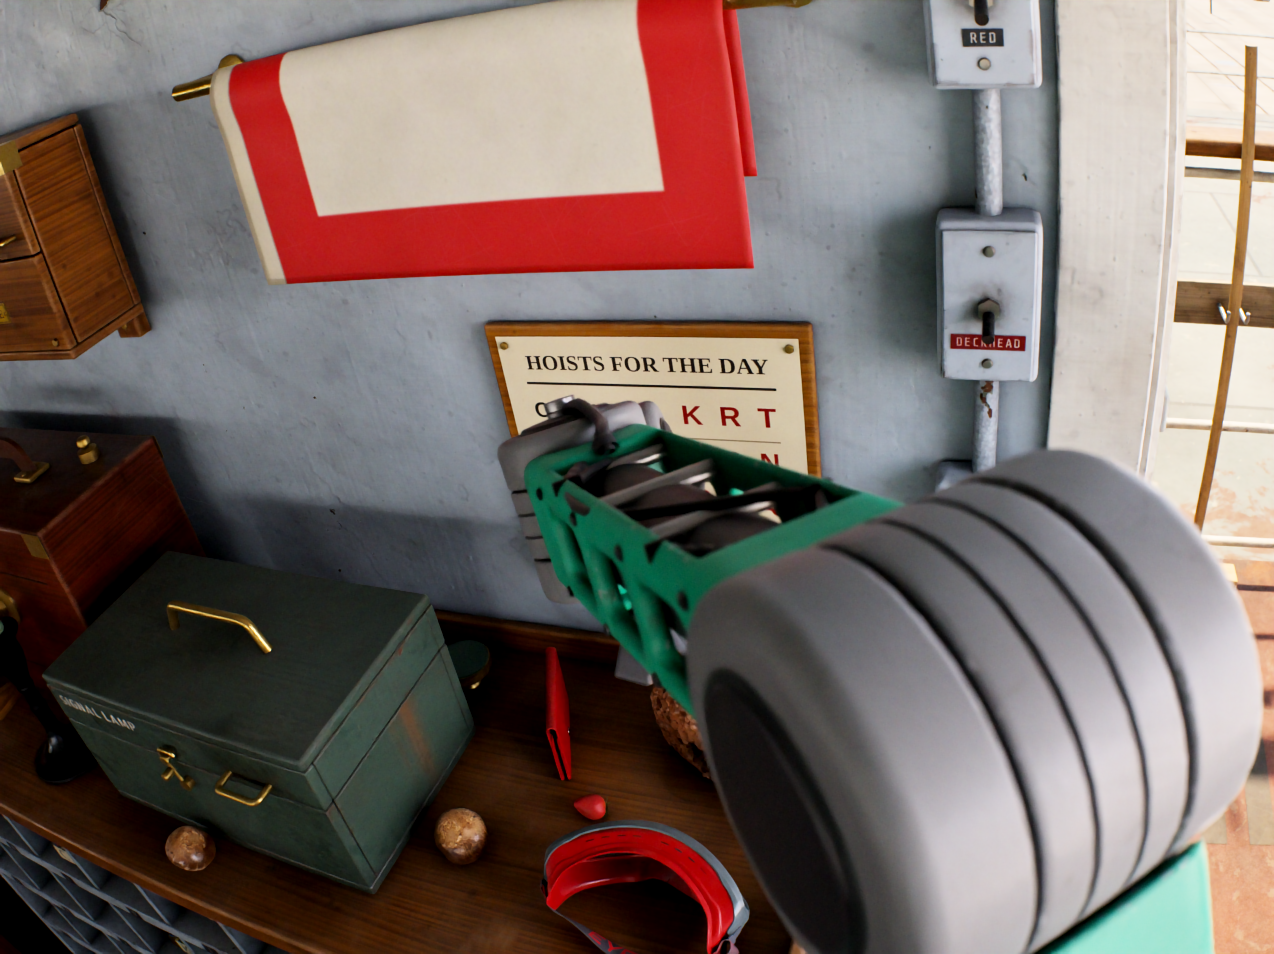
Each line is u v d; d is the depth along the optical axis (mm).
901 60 567
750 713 172
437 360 838
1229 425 1930
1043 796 143
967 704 147
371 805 751
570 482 375
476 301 789
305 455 971
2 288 823
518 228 647
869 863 144
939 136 585
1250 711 155
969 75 521
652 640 304
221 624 826
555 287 755
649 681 571
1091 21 500
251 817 765
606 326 746
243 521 1074
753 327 701
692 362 735
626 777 830
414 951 705
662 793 808
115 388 1034
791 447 745
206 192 828
